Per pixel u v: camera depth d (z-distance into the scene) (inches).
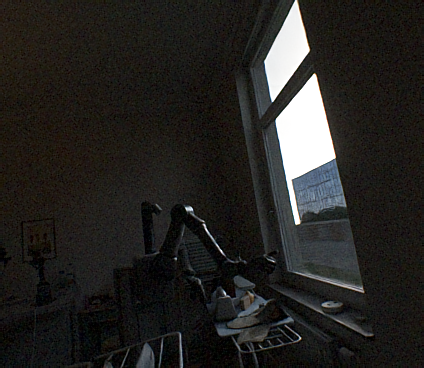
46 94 128.31
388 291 38.90
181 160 144.14
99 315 107.90
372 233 41.03
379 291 40.71
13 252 125.37
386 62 34.63
